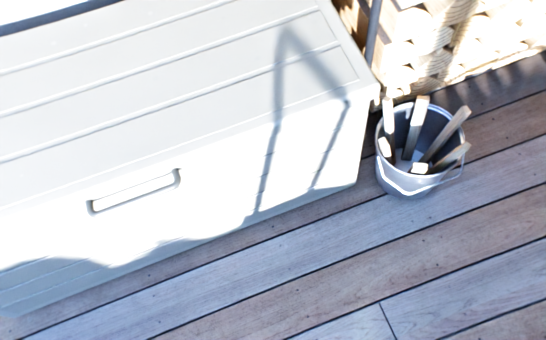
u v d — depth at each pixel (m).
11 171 0.916
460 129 1.245
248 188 1.143
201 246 1.397
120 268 1.290
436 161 1.413
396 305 1.270
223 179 1.052
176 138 0.917
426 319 1.248
